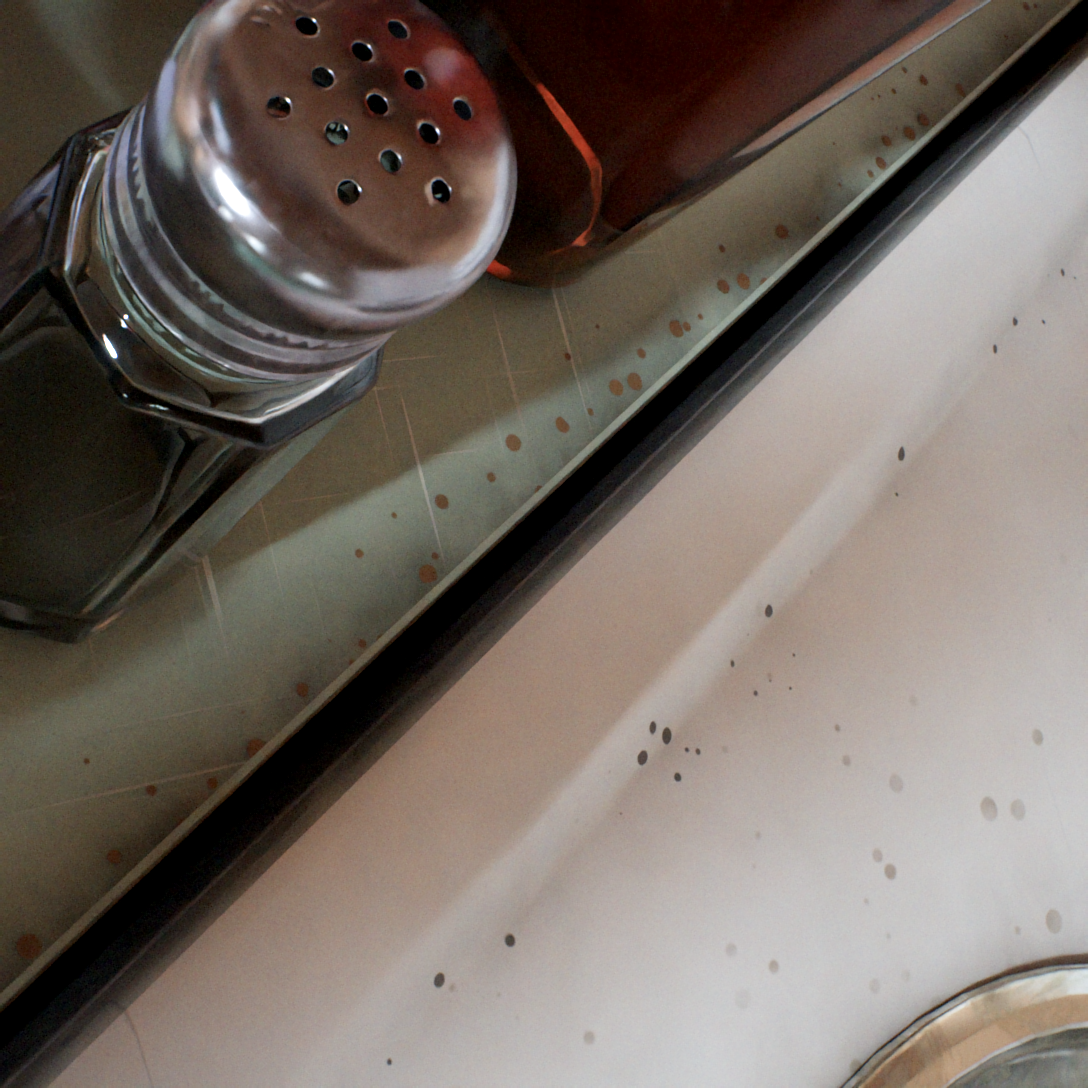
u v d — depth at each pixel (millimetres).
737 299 300
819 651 278
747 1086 247
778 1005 254
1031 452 321
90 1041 193
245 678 230
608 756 245
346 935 213
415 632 289
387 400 254
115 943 229
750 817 261
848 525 288
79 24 243
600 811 246
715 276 298
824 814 269
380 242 144
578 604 247
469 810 228
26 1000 237
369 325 148
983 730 294
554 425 270
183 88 140
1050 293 339
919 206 325
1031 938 287
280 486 241
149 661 223
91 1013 201
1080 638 315
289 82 142
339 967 212
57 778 212
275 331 151
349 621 241
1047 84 358
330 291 143
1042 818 296
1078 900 296
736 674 267
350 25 147
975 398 317
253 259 141
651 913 246
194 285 149
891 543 294
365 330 150
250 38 142
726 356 325
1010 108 366
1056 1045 291
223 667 229
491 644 239
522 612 244
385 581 246
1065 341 337
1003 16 371
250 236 140
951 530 303
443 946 223
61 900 208
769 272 306
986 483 312
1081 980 286
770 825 263
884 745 280
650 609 254
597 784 244
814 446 281
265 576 236
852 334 294
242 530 236
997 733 296
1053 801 299
